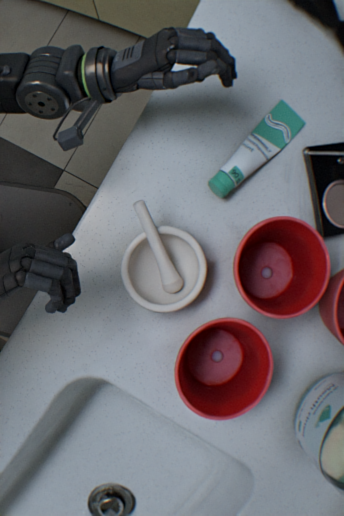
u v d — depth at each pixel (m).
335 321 0.356
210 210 0.511
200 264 0.466
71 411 0.658
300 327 0.447
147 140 0.552
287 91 0.490
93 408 0.650
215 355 0.473
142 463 0.610
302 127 0.478
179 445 0.591
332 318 0.361
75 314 0.554
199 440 0.582
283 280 0.458
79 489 0.639
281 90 0.493
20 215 1.255
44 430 0.603
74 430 0.654
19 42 1.625
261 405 0.450
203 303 0.498
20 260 0.397
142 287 0.509
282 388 0.443
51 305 0.400
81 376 0.539
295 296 0.417
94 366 0.535
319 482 0.391
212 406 0.413
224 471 0.545
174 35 0.399
